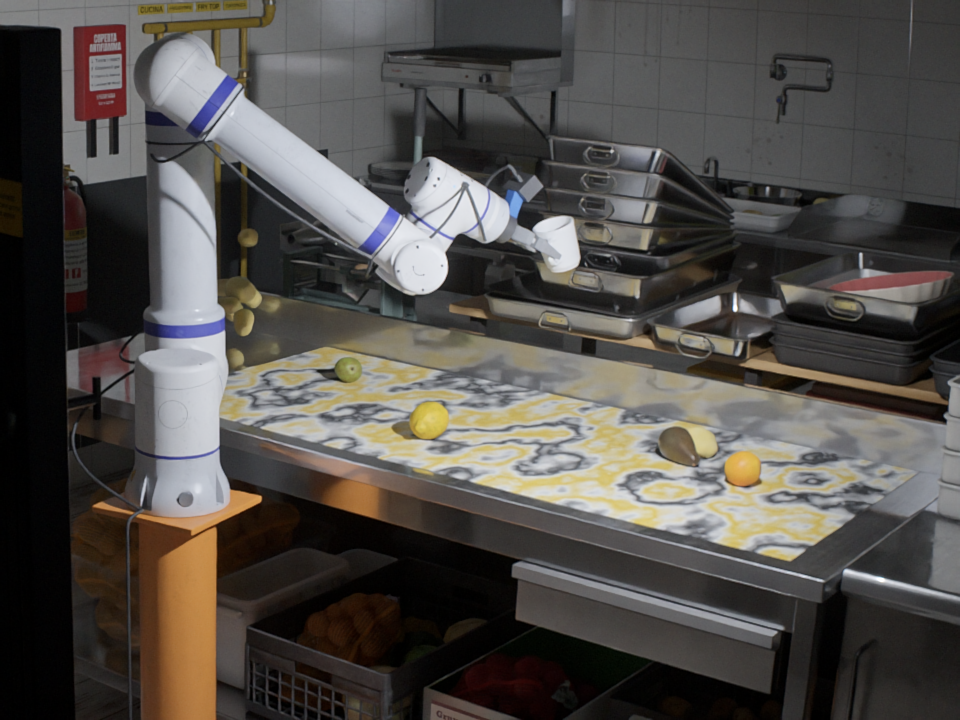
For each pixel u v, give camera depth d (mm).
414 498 3201
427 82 6508
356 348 4103
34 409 1592
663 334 3574
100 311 5773
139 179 5809
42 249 1565
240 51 6075
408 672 3447
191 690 3292
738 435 3404
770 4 5932
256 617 3740
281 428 3486
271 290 6401
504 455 3294
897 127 5675
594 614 2953
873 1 5653
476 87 6356
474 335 3856
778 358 3426
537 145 6736
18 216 1545
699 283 3885
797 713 2699
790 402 3334
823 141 5883
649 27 6294
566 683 3347
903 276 3555
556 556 2997
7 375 1600
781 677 2749
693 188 3767
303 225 4661
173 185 3250
